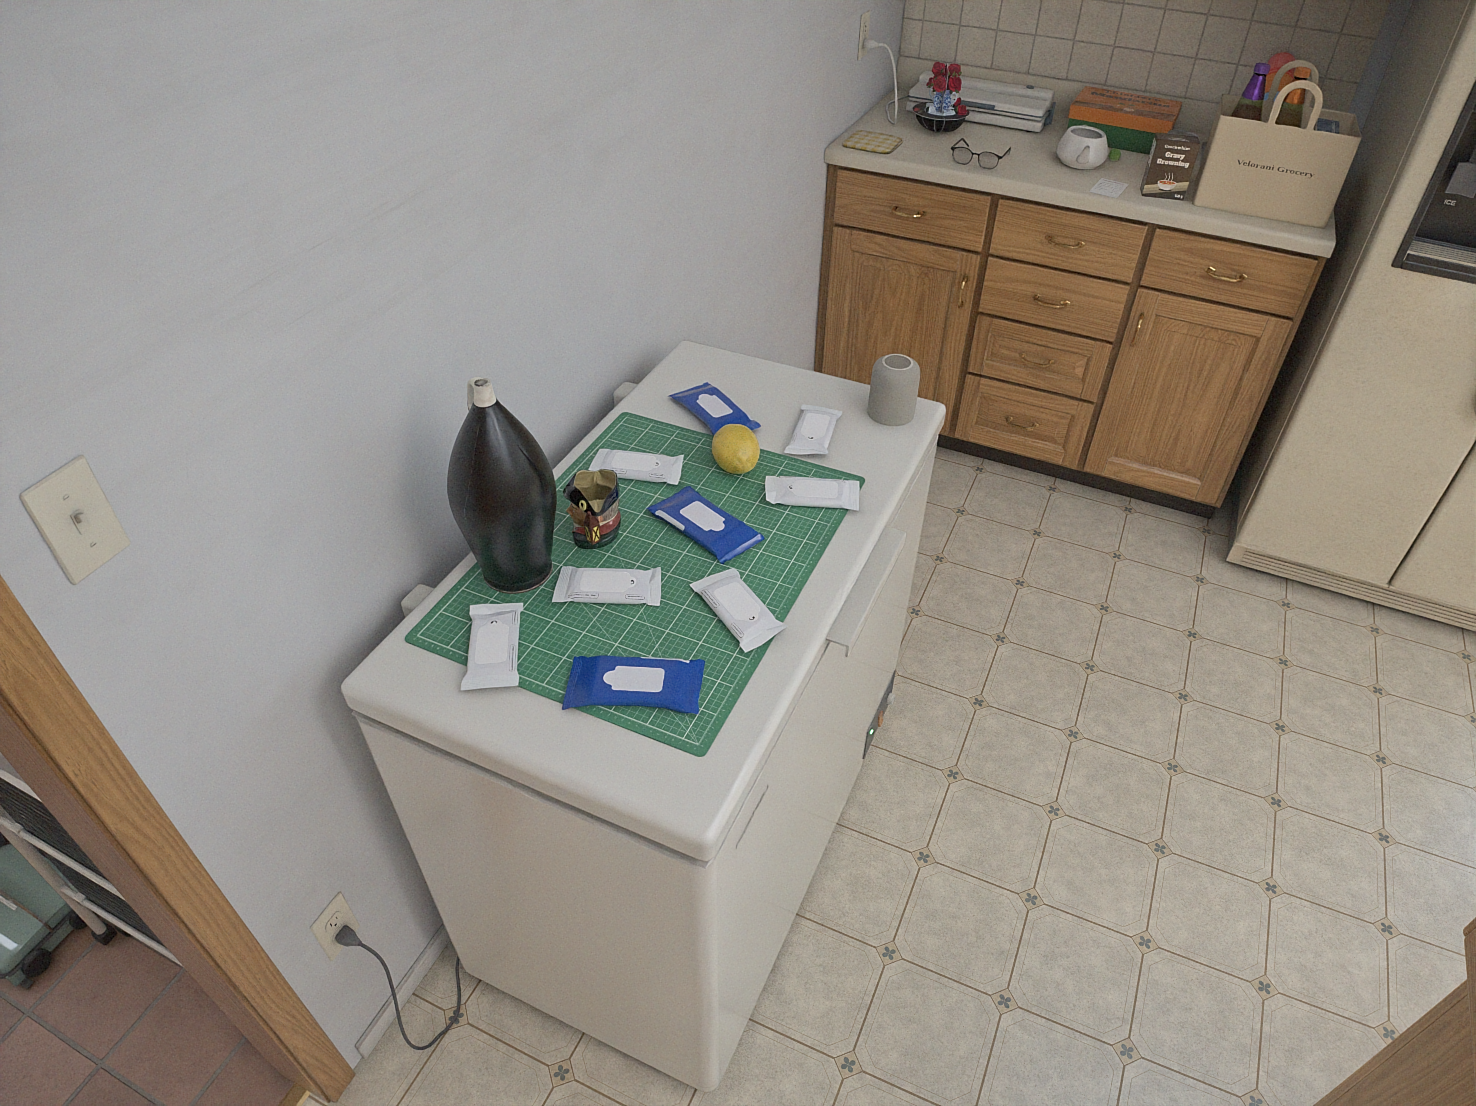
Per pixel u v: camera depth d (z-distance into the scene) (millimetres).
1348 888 1942
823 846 1933
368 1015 1667
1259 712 2287
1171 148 2226
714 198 2003
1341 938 1861
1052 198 2350
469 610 1319
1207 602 2566
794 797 1470
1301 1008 1759
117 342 893
